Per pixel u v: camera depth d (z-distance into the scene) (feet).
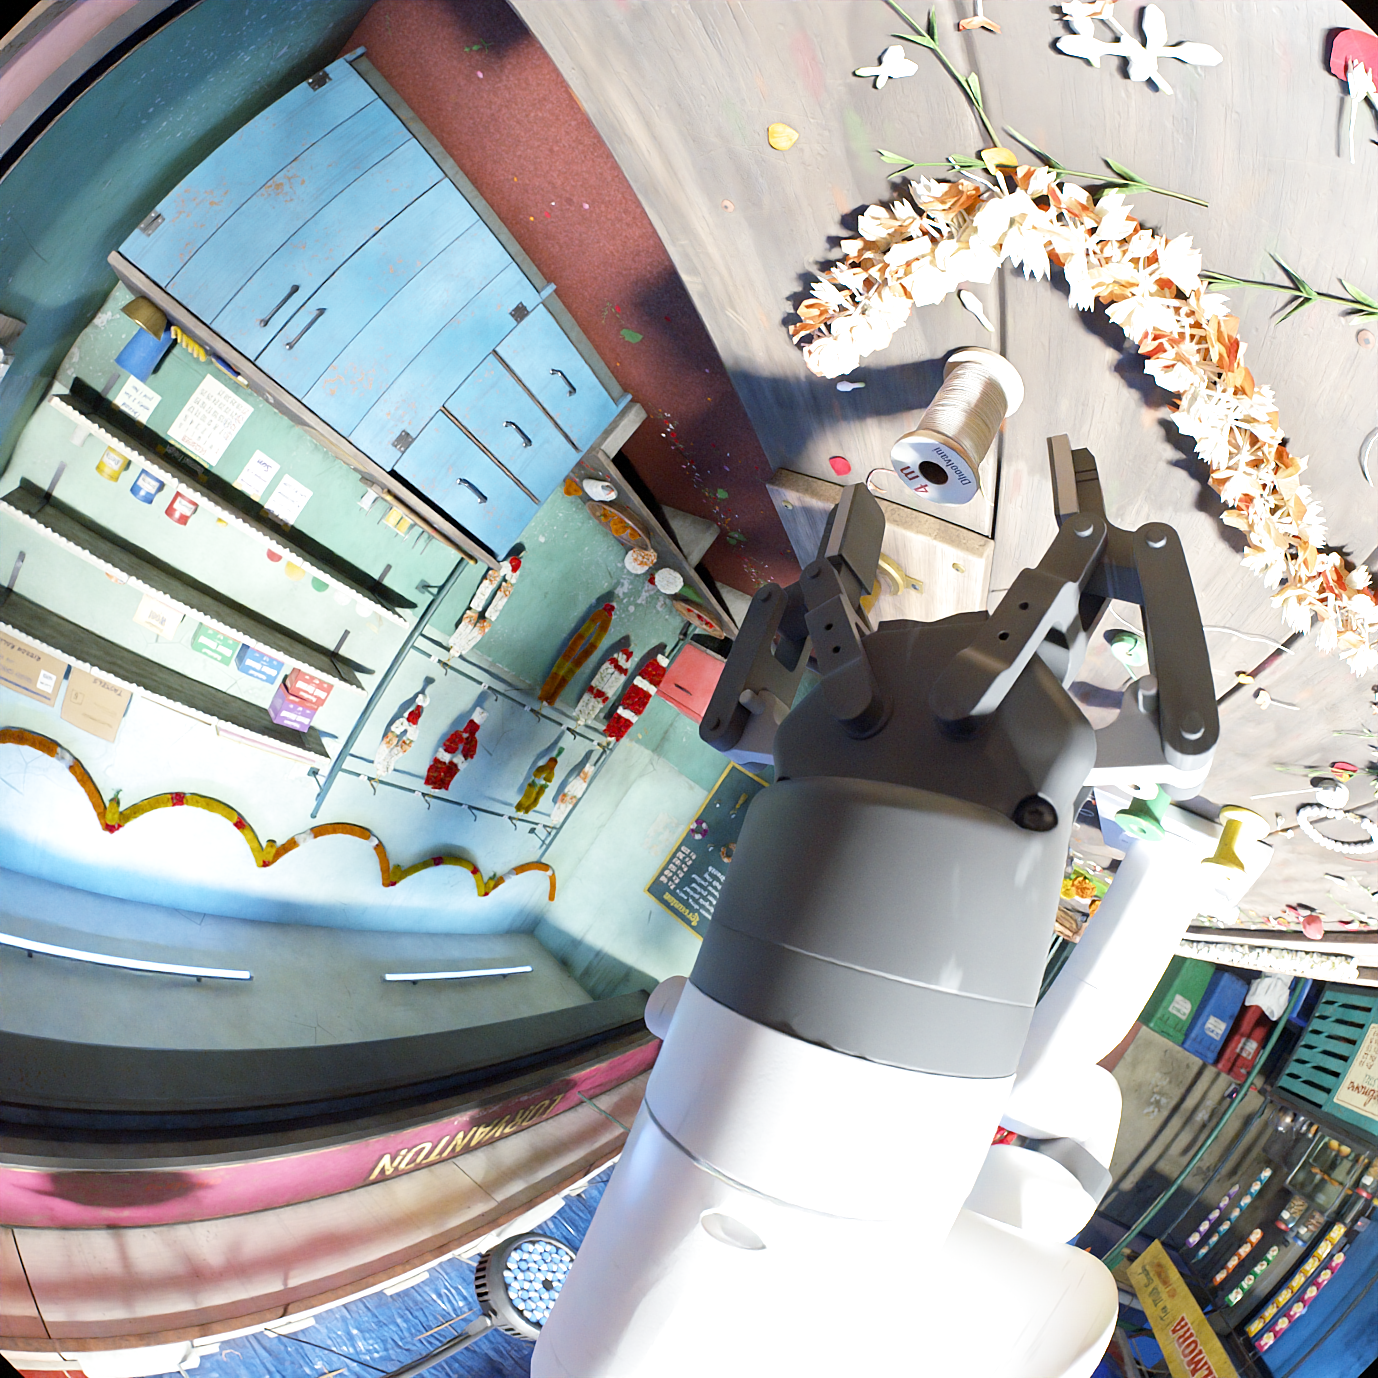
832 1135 0.210
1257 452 0.319
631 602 9.728
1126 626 0.775
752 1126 0.226
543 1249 2.571
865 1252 0.179
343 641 5.917
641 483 8.227
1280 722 0.598
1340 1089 2.766
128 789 4.160
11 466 1.990
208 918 5.439
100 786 3.832
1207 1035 9.301
